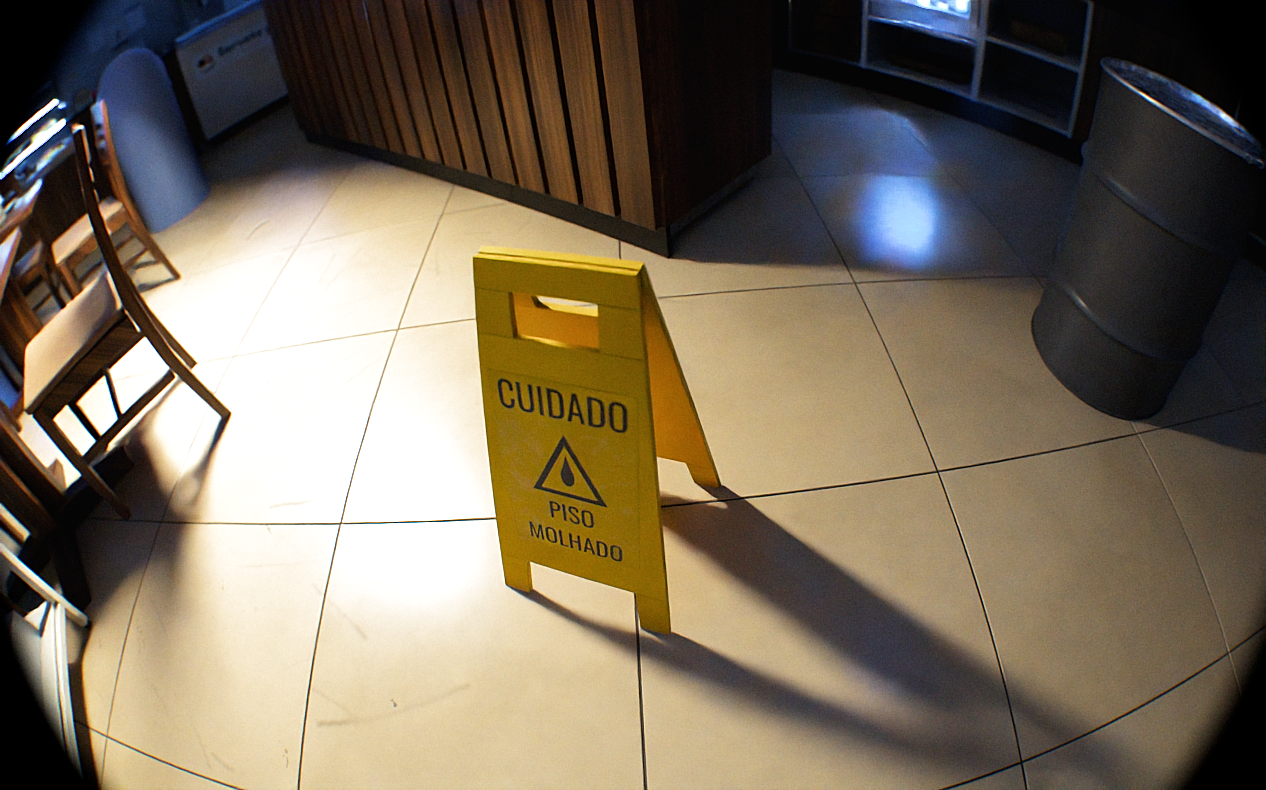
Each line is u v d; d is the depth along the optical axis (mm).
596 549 876
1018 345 1305
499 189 1942
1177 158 698
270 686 885
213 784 727
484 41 1465
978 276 1497
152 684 856
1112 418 1117
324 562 1074
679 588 999
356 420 1332
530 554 944
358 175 2334
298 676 903
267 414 1377
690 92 1383
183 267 2067
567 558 914
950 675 821
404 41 1682
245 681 887
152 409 1450
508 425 801
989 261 1542
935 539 998
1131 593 832
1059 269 1153
